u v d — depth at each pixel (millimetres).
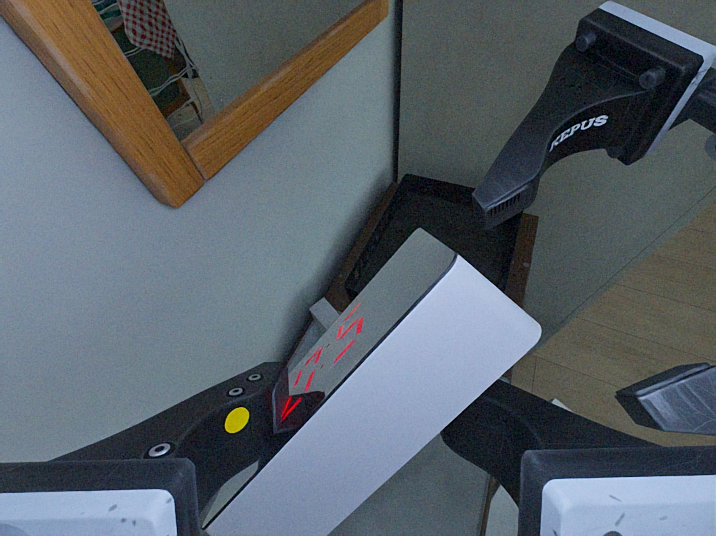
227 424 84
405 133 653
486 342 74
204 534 363
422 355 75
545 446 63
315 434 82
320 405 80
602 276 721
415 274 87
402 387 78
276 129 321
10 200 155
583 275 744
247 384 95
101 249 201
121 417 254
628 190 547
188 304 284
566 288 803
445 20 470
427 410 79
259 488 87
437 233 604
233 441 86
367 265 571
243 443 88
